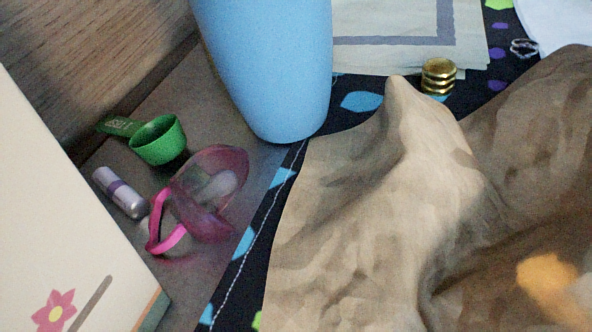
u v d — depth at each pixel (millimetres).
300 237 234
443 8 402
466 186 217
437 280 209
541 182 230
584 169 211
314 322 202
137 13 384
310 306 207
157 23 411
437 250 206
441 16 392
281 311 211
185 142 296
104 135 375
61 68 321
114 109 401
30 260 139
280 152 296
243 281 227
